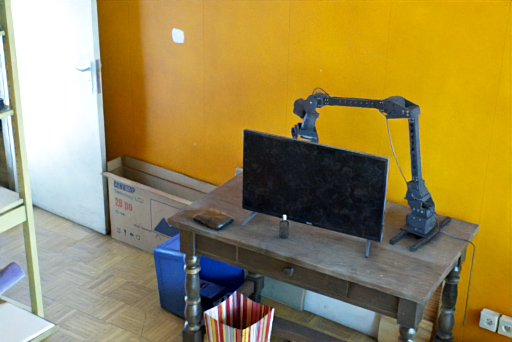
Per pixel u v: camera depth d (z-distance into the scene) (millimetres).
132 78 4530
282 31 3864
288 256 3223
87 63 4464
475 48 3353
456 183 3603
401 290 3020
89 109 4583
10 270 2549
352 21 3635
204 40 4151
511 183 3456
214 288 4269
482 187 3538
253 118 4134
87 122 4628
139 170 4740
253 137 3337
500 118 3390
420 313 3103
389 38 3560
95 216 4860
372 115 3734
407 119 3638
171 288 4055
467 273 3719
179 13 4187
